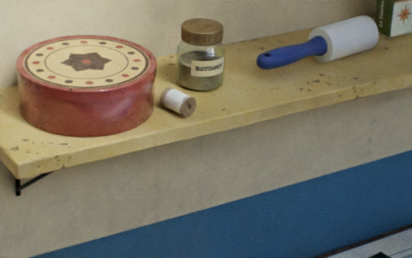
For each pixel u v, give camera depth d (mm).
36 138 1248
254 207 1732
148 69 1294
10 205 1465
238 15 1545
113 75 1271
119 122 1262
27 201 1478
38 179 1365
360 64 1506
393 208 1934
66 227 1536
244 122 1352
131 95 1256
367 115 1788
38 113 1259
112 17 1428
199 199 1657
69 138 1253
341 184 1825
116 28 1439
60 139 1249
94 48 1344
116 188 1557
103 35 1432
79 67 1288
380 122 1814
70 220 1535
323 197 1814
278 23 1593
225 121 1334
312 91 1412
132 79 1264
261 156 1691
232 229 1725
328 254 1866
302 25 1621
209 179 1651
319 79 1449
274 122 1675
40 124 1264
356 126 1784
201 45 1360
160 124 1299
